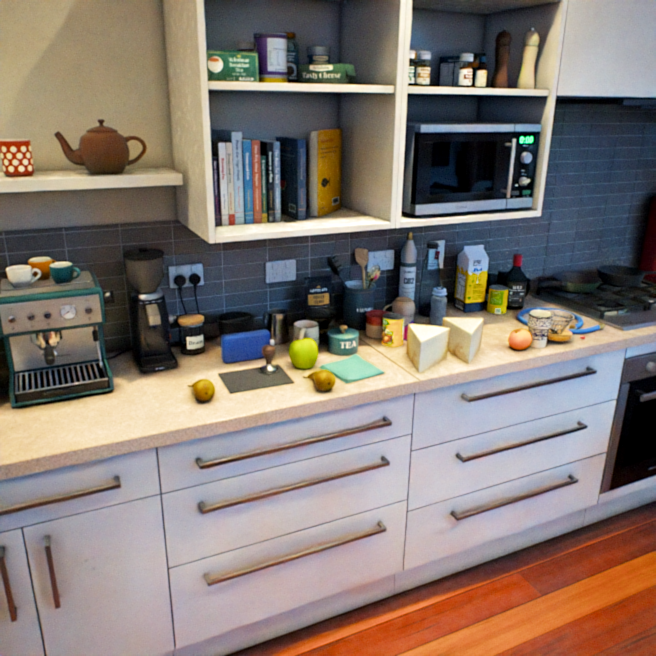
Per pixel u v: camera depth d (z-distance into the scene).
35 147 1.817
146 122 1.924
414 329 2.023
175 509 1.710
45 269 1.749
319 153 1.955
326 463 1.886
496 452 2.139
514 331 2.147
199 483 1.717
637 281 2.749
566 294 2.727
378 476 1.994
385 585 2.242
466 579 2.358
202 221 1.753
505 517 2.334
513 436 2.211
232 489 1.770
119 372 1.938
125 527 1.661
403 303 2.342
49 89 1.786
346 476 1.884
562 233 2.806
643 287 2.780
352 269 2.396
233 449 1.730
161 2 1.839
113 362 2.012
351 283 2.372
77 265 1.961
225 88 1.619
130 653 1.796
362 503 2.001
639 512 2.759
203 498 1.738
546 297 2.728
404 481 2.051
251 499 1.760
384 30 1.831
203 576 1.822
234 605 1.906
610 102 2.251
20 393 1.685
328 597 2.138
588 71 2.092
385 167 1.929
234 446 1.728
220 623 1.905
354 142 2.087
